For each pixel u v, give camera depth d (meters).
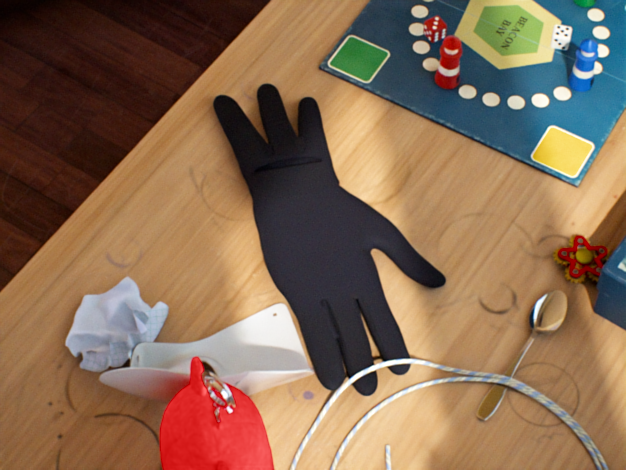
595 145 1.291
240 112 1.287
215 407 0.983
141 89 2.300
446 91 1.321
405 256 1.205
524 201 1.260
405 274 1.207
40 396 1.146
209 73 1.332
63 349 1.170
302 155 1.261
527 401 1.153
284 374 1.059
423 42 1.353
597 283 1.169
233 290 1.204
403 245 1.211
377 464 1.120
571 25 1.369
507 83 1.328
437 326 1.189
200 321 1.187
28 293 1.198
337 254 1.203
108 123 2.261
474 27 1.365
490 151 1.290
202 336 1.179
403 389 1.156
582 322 1.194
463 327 1.189
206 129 1.296
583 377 1.166
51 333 1.177
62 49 2.342
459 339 1.183
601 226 1.248
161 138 1.289
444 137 1.297
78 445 1.123
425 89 1.322
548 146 1.289
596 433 1.139
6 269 2.109
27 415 1.136
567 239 1.239
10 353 1.166
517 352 1.177
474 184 1.269
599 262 1.214
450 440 1.133
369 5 1.377
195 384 0.992
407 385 1.158
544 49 1.352
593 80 1.320
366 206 1.233
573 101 1.318
